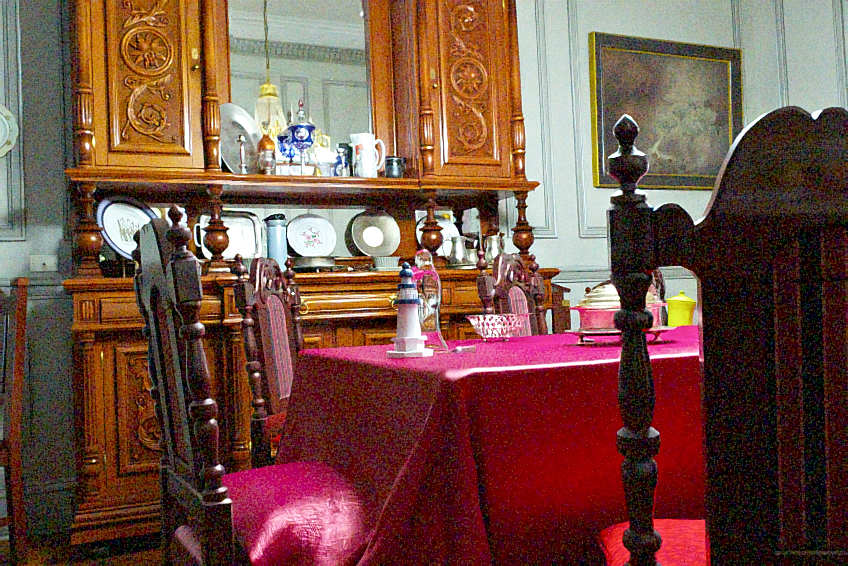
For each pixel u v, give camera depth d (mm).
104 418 3053
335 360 1848
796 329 807
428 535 1261
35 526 3337
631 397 825
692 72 4867
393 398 1481
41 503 3350
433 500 1261
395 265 3698
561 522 1302
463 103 3815
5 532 3292
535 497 1283
